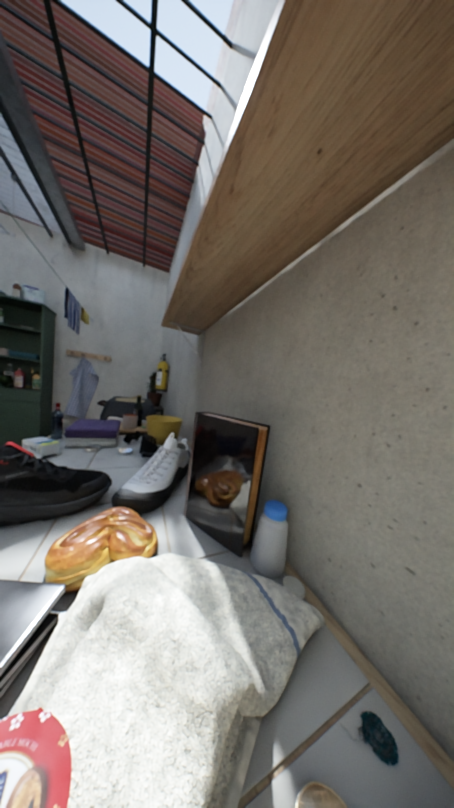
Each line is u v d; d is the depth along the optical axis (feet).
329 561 0.913
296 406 1.180
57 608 0.751
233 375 2.011
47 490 1.178
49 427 8.225
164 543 1.133
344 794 0.454
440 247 0.643
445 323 0.620
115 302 8.708
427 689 0.590
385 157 0.696
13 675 0.558
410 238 0.720
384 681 0.666
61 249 7.701
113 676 0.498
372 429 0.791
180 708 0.456
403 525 0.677
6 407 6.906
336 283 0.992
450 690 0.549
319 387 1.040
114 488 1.634
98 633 0.558
